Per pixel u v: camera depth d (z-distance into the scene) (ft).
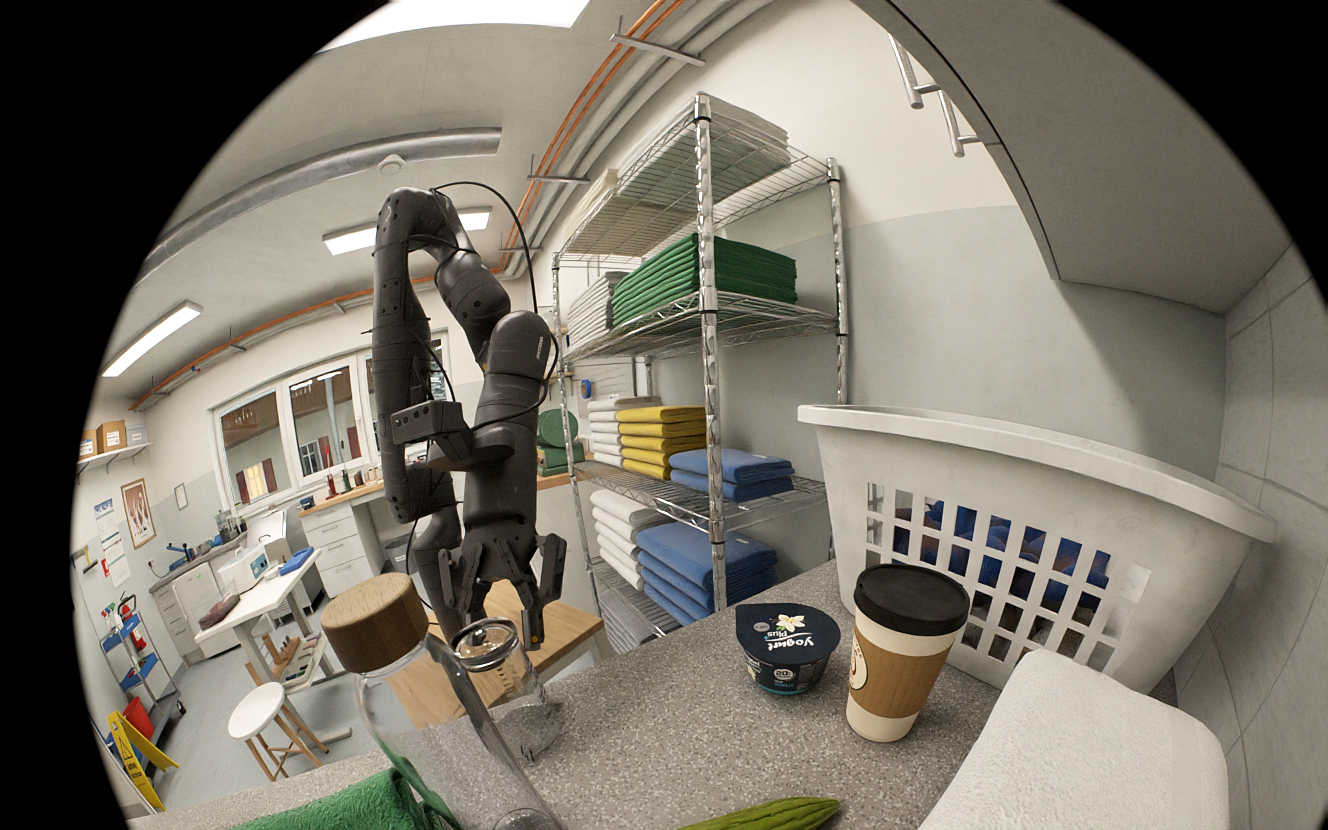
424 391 0.676
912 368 2.147
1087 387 1.308
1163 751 0.284
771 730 1.081
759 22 1.079
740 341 3.293
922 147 1.278
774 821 0.699
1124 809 0.244
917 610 0.812
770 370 3.137
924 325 1.957
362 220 3.052
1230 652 0.472
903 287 1.946
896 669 0.845
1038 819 0.292
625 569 4.277
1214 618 0.651
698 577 2.907
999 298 1.505
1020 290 1.382
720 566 2.332
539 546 1.055
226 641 4.276
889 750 0.966
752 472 2.494
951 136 0.548
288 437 6.039
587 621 2.114
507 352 1.029
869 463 1.216
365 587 0.410
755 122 1.476
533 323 1.063
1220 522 0.343
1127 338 1.001
